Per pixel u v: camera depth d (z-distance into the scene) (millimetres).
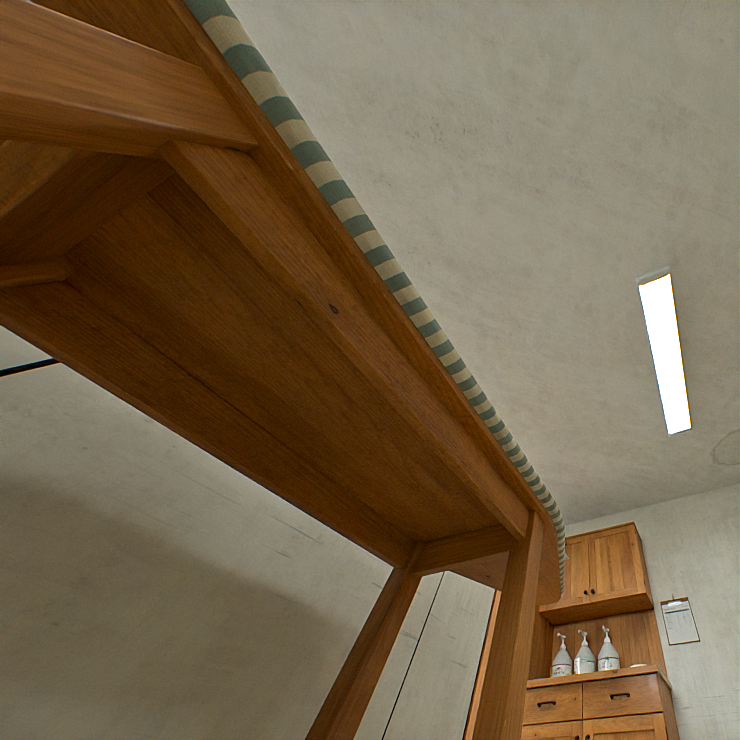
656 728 1449
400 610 561
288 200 277
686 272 1695
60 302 308
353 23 1117
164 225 287
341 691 451
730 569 2357
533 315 1824
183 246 298
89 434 393
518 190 1442
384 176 1395
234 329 352
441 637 842
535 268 1660
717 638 2056
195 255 303
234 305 335
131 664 377
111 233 289
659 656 2085
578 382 2135
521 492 559
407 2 1091
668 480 2854
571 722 1582
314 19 1109
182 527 447
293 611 544
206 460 490
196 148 220
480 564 732
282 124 258
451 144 1333
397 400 349
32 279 290
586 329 1889
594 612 2354
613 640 2263
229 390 403
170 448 457
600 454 2604
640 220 1533
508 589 480
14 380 354
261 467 430
